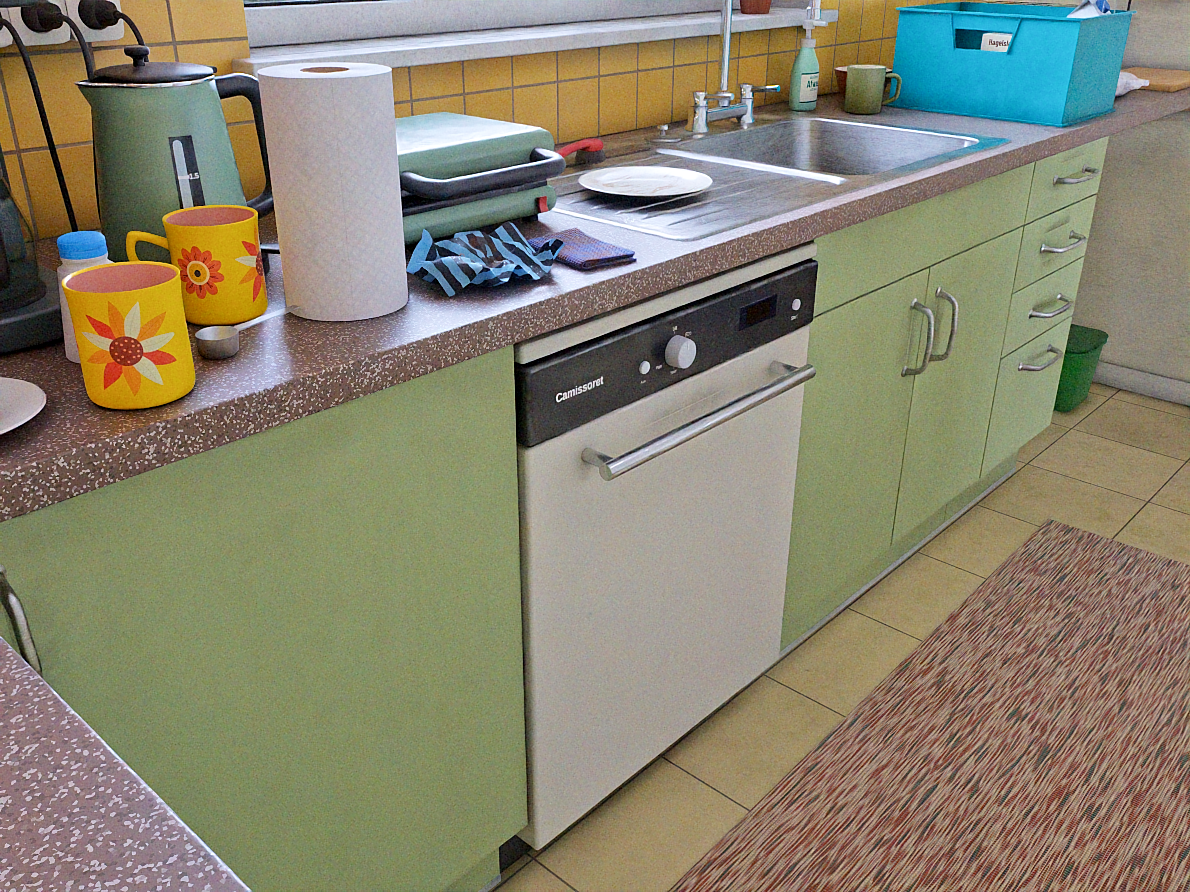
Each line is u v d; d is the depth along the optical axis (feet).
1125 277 10.441
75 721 1.745
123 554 2.971
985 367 7.353
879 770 5.856
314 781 3.771
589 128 6.531
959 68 7.352
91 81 3.603
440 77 5.606
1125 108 7.741
